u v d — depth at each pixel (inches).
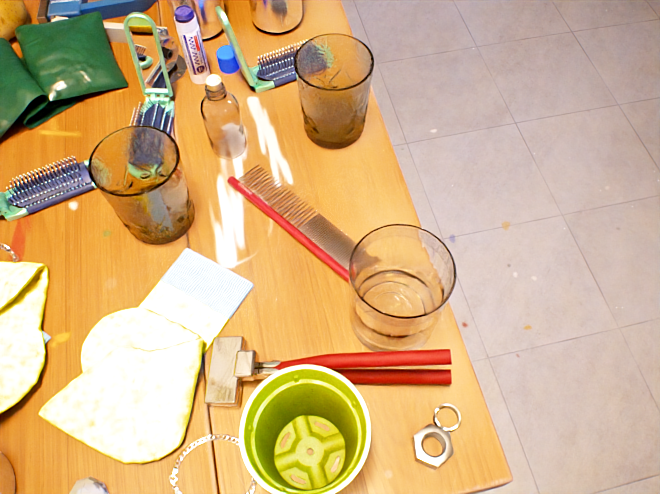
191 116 26.51
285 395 17.99
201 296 21.79
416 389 20.28
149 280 22.39
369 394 20.19
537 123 67.44
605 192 62.63
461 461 19.11
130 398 19.19
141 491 18.65
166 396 19.16
